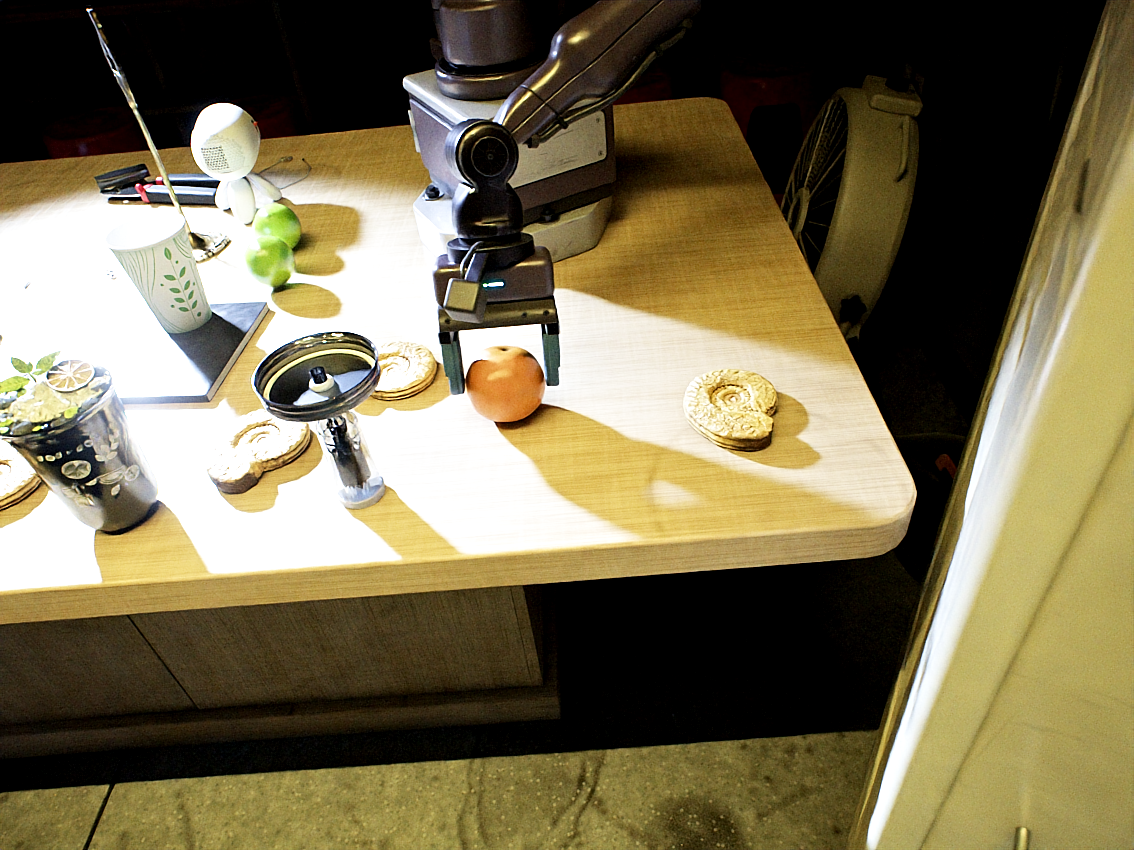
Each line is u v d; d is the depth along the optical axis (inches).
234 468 26.75
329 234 40.90
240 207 42.17
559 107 24.01
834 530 23.74
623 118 49.59
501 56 32.76
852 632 54.84
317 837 47.36
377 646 47.31
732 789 47.49
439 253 37.33
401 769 50.12
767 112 126.96
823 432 26.75
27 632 45.38
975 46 142.30
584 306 33.77
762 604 57.19
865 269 58.51
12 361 23.04
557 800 47.86
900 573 58.19
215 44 117.09
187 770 51.23
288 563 24.34
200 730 51.32
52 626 45.09
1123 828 15.73
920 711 16.70
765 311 32.39
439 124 34.86
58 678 48.48
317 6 169.60
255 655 47.55
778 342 30.74
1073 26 143.69
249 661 47.94
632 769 48.91
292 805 48.94
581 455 26.88
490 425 28.44
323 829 47.69
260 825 48.18
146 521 26.22
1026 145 79.62
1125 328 9.92
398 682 49.90
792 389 28.56
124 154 52.22
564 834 46.34
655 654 54.85
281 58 173.61
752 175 41.99
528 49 33.31
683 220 38.83
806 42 151.92
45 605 24.88
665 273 35.25
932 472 59.99
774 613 56.53
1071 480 11.57
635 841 45.72
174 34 172.52
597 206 36.79
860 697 51.20
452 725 51.84
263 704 51.11
